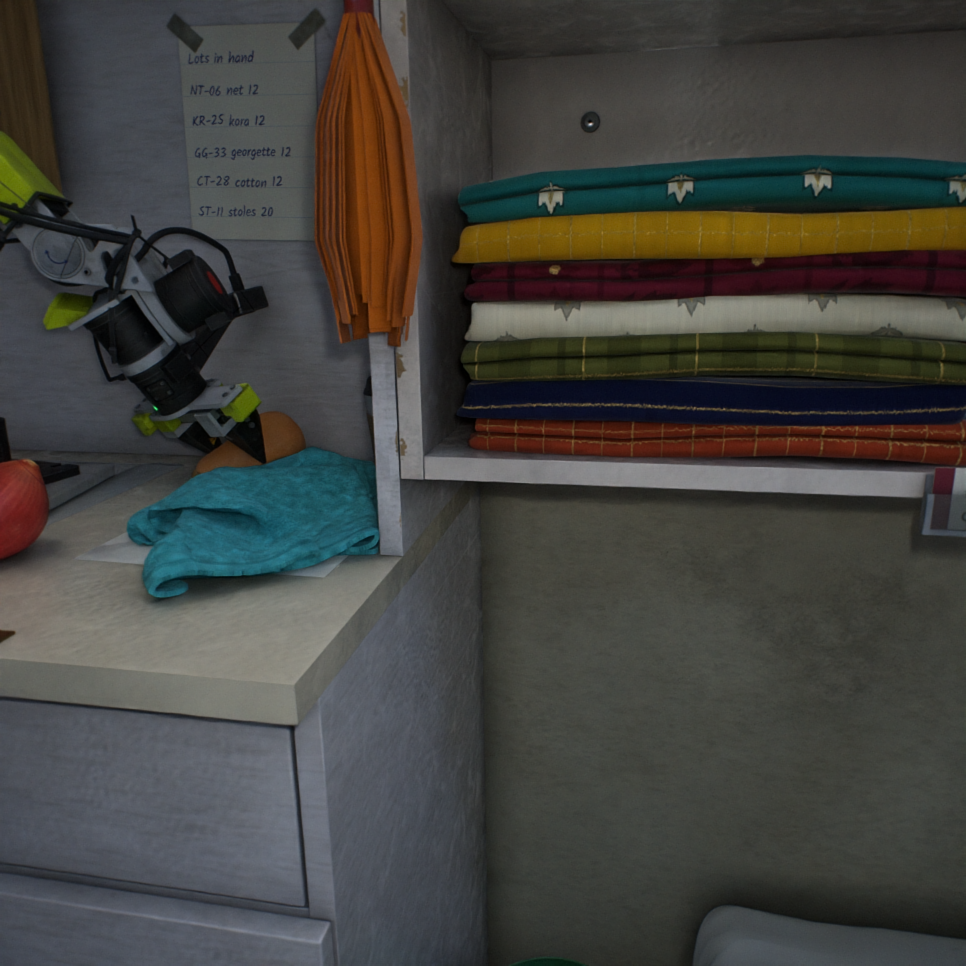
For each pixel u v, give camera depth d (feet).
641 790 3.221
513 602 3.120
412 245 1.689
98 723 1.681
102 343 2.441
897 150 2.456
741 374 1.840
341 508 2.293
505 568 3.090
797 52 2.441
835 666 2.935
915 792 2.999
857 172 1.696
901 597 2.825
